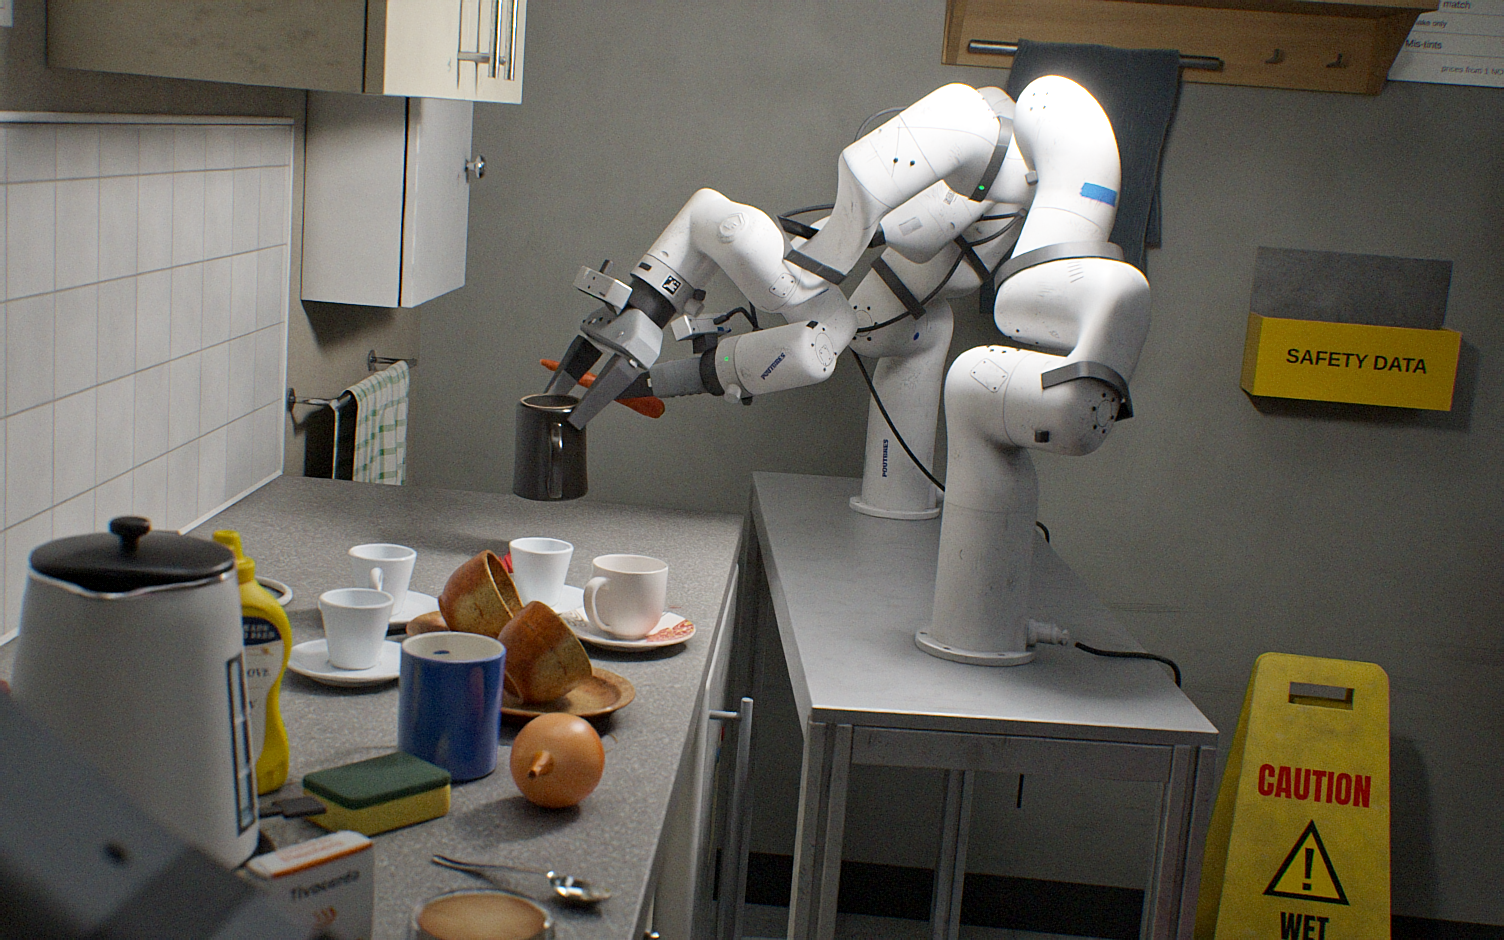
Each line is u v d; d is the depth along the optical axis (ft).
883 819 11.231
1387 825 10.038
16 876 1.386
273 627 4.422
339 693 5.287
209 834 3.741
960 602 6.282
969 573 6.254
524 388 10.881
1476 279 10.500
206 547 3.827
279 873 3.229
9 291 5.360
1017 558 6.259
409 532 7.279
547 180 10.663
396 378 9.234
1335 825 10.063
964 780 9.599
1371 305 10.541
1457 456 10.678
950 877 9.716
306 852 3.317
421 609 6.082
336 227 8.297
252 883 1.539
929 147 6.615
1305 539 10.805
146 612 3.611
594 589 5.824
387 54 5.515
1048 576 7.608
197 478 7.099
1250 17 10.257
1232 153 10.446
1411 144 10.390
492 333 10.834
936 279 8.016
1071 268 6.156
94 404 6.044
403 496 7.916
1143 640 10.957
